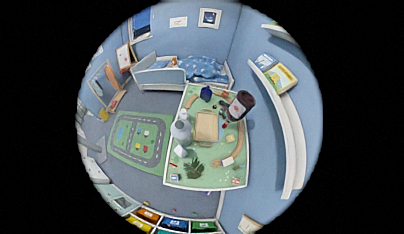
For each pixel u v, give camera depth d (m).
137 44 0.761
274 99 0.221
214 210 0.509
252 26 0.245
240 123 0.547
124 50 0.601
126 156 0.685
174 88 1.056
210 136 0.489
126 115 0.953
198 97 0.635
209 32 0.743
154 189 0.580
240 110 0.291
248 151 0.453
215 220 0.373
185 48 1.055
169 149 0.421
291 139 0.125
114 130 0.800
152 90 1.239
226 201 0.477
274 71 0.222
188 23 0.589
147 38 0.719
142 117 0.975
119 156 0.652
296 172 0.078
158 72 0.783
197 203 0.561
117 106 1.015
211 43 0.935
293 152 0.103
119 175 0.518
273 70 0.227
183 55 1.191
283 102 0.223
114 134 0.772
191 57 1.108
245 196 0.307
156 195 0.543
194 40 0.906
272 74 0.235
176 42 0.931
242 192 0.358
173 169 0.381
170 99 1.168
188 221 0.359
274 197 0.113
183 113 0.412
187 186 0.342
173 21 0.515
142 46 0.852
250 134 0.500
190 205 0.539
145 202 0.428
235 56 0.805
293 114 0.164
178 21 0.531
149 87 1.037
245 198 0.295
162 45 0.950
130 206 0.229
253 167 0.373
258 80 0.427
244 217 0.160
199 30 0.721
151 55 0.991
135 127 0.892
